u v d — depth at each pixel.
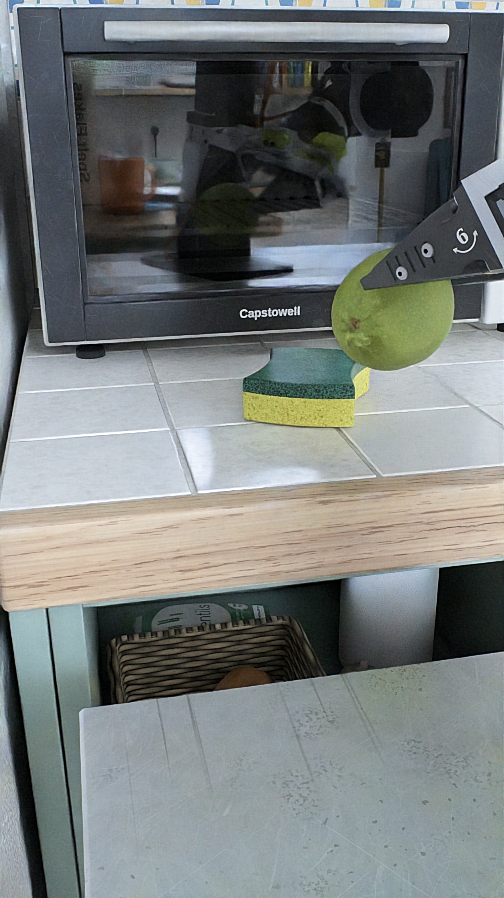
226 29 0.551
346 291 0.417
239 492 0.438
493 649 0.910
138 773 0.279
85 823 0.260
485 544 0.458
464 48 0.627
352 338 0.414
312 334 0.758
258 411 0.535
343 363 0.561
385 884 0.237
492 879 0.238
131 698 0.882
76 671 0.468
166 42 0.587
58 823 0.500
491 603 0.906
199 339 0.744
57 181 0.605
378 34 0.571
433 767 0.280
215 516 0.421
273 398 0.527
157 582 0.428
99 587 0.422
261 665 0.904
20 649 0.454
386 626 0.921
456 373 0.638
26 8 0.563
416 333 0.409
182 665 0.884
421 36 0.577
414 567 0.487
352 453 0.488
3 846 0.424
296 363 0.562
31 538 0.406
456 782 0.274
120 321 0.649
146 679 0.880
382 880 0.238
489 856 0.246
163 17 0.581
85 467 0.473
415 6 0.931
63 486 0.449
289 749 0.289
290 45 0.603
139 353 0.703
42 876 0.600
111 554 0.417
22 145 0.904
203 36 0.551
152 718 0.305
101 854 0.248
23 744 0.555
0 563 0.408
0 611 0.496
